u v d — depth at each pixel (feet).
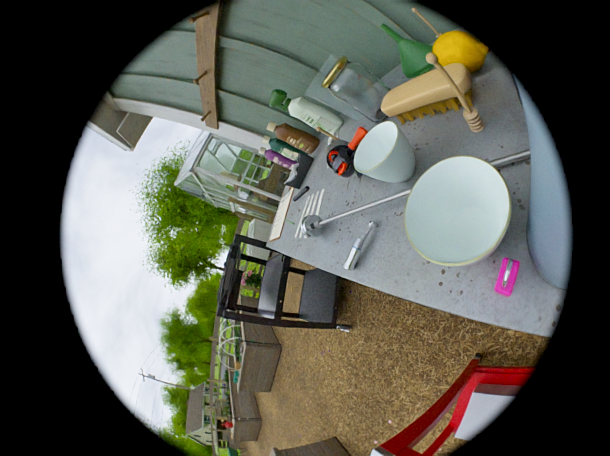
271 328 9.554
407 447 0.346
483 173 0.257
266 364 7.166
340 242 1.055
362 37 0.815
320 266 1.181
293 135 2.109
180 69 1.164
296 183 2.280
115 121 1.616
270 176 8.401
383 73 1.167
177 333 72.774
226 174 7.636
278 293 3.650
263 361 7.104
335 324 4.123
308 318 5.188
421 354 2.365
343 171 0.938
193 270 66.850
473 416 0.607
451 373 1.694
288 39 0.951
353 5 0.475
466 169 0.301
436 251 0.385
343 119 1.709
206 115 2.076
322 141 2.145
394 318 3.255
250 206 8.604
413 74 0.728
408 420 1.740
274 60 1.206
